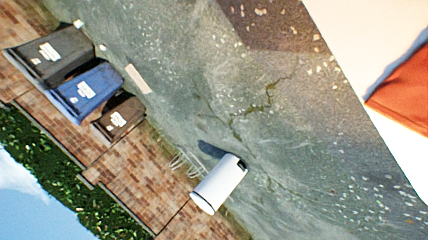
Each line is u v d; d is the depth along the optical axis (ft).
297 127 5.133
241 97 5.823
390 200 4.737
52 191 13.373
